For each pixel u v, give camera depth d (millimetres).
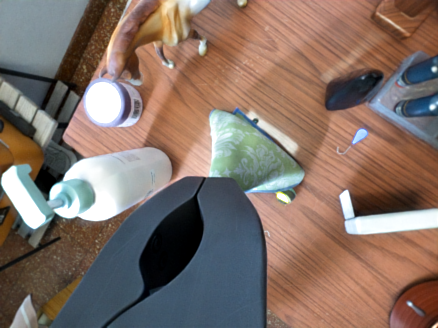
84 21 1130
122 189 241
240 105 326
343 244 326
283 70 307
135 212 112
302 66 301
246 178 193
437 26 264
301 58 300
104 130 381
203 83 333
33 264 1578
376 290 326
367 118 294
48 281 1573
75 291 80
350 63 289
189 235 129
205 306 72
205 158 350
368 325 337
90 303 76
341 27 285
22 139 786
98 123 326
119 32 190
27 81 1104
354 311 338
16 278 1637
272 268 355
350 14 280
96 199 228
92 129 385
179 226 119
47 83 1196
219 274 81
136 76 230
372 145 298
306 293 349
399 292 320
